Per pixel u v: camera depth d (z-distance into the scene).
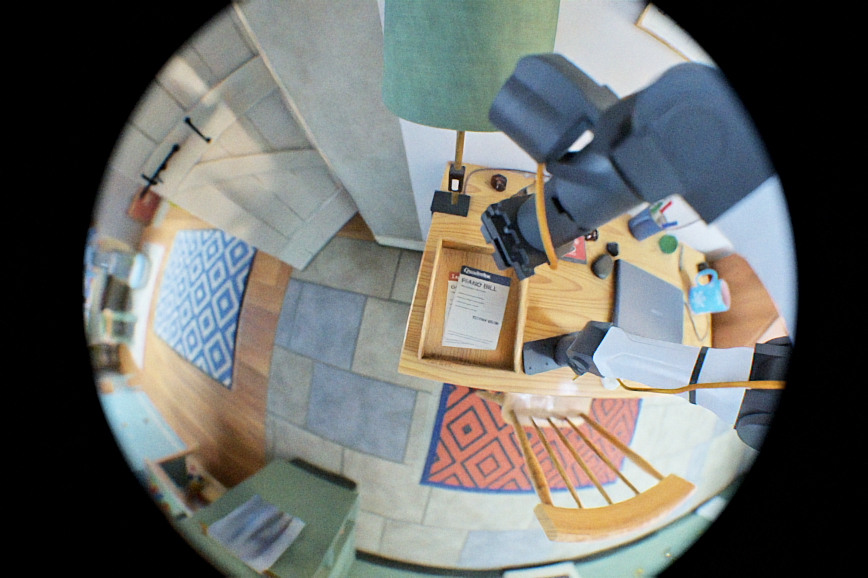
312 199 0.913
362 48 0.219
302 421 1.013
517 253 0.181
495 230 0.182
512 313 0.404
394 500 0.909
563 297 0.416
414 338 0.402
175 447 0.751
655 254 0.439
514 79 0.084
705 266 0.390
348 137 0.459
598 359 0.232
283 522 0.417
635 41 0.102
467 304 0.406
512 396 0.638
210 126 0.299
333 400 1.048
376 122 0.407
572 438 0.974
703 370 0.100
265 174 0.607
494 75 0.114
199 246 1.281
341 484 0.882
